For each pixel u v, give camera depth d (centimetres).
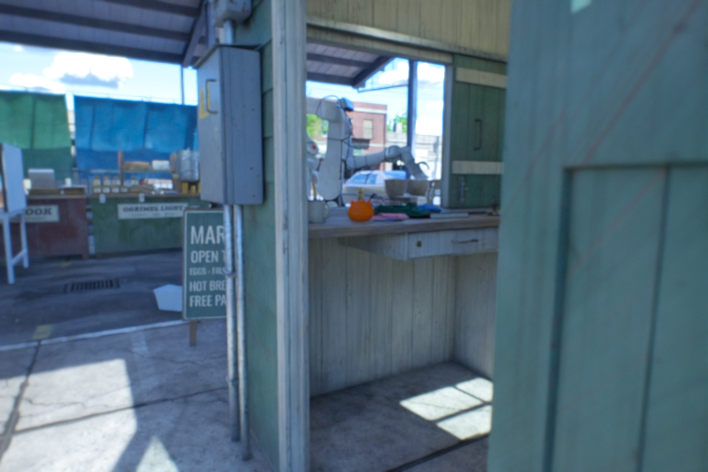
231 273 171.8
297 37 131.0
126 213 597.8
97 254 589.1
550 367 44.7
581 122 39.1
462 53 238.7
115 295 408.5
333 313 221.3
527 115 47.9
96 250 586.2
